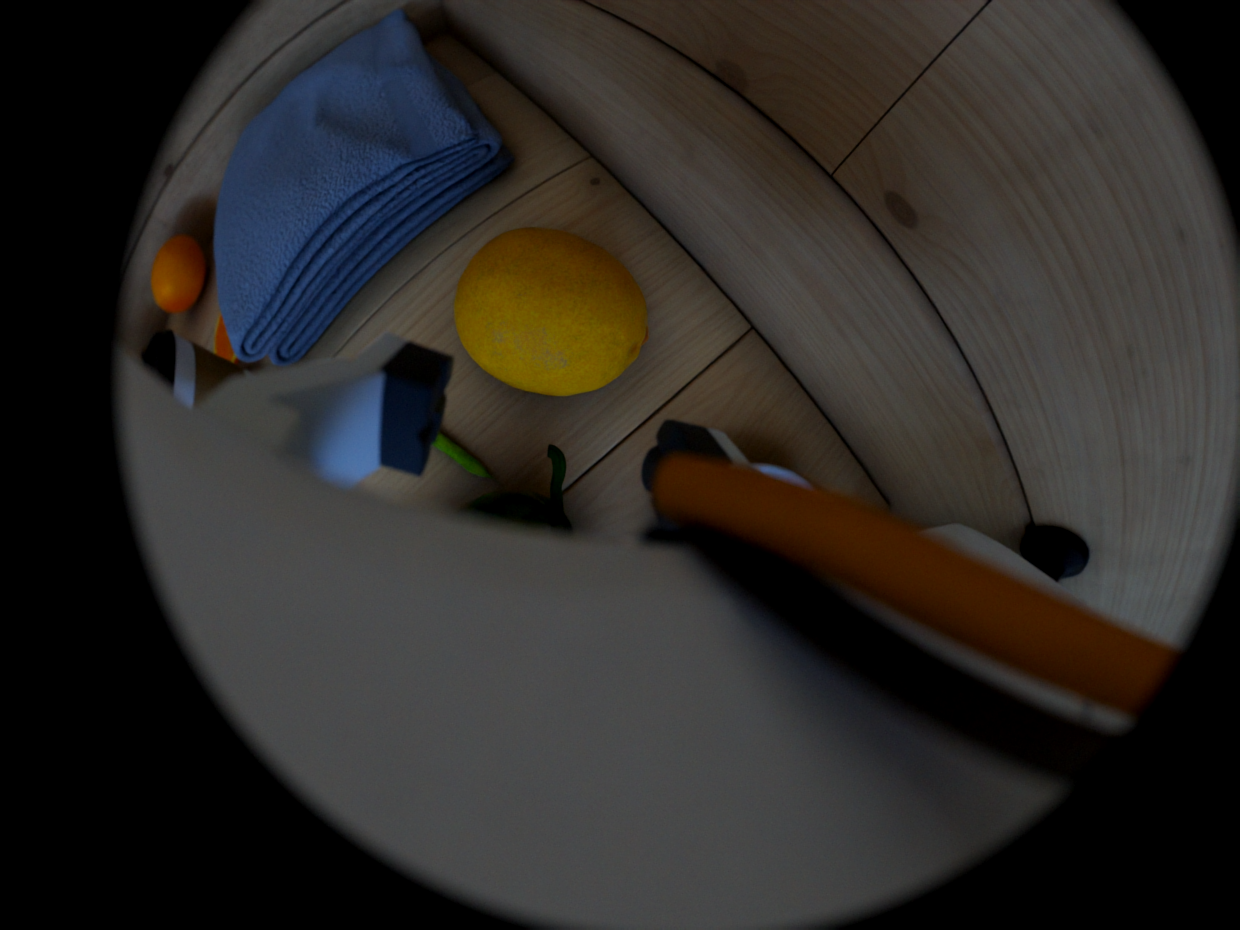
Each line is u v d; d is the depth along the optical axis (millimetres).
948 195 72
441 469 161
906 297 111
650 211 213
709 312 207
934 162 69
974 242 75
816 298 153
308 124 99
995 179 57
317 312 138
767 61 82
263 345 103
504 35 161
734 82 98
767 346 211
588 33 119
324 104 103
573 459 178
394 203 137
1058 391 71
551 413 179
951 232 79
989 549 55
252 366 128
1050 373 72
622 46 115
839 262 127
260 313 92
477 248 184
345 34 110
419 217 163
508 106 204
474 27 174
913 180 78
